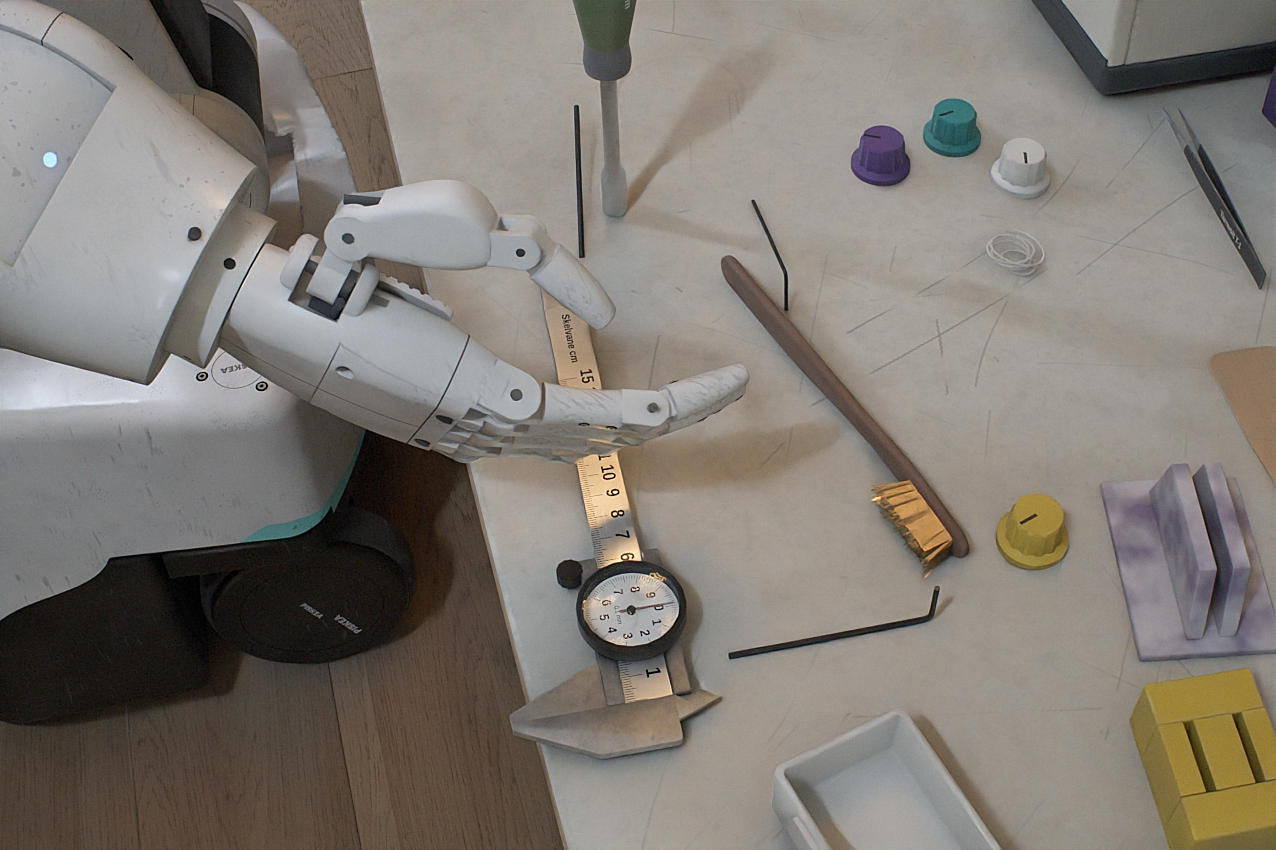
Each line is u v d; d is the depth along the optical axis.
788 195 0.724
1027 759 0.538
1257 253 0.699
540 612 0.580
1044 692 0.555
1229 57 0.761
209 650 1.455
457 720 1.407
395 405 0.511
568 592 0.586
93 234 0.474
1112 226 0.710
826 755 0.516
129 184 0.481
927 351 0.661
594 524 0.596
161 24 1.129
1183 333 0.667
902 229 0.709
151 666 1.327
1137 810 0.524
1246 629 0.565
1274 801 0.497
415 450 1.609
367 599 1.377
